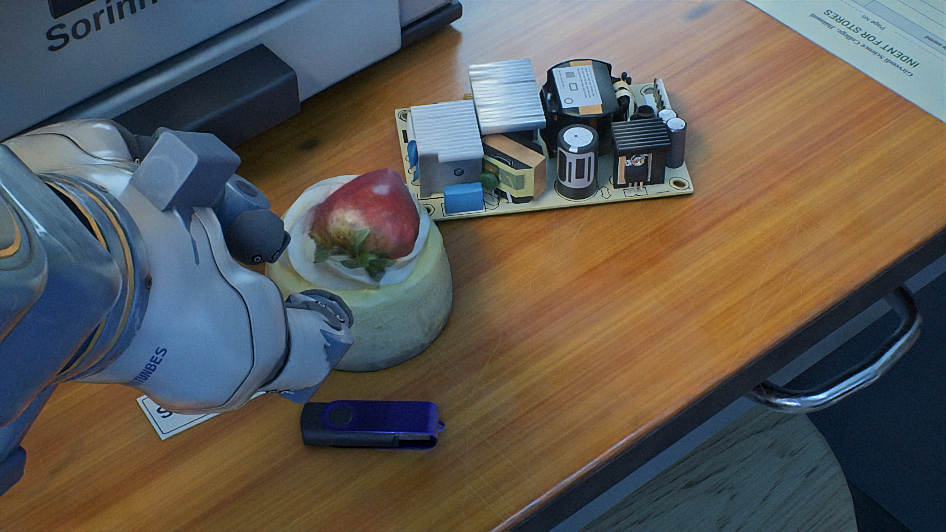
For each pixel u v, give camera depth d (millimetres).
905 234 829
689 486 1125
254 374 564
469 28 935
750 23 935
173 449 751
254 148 875
